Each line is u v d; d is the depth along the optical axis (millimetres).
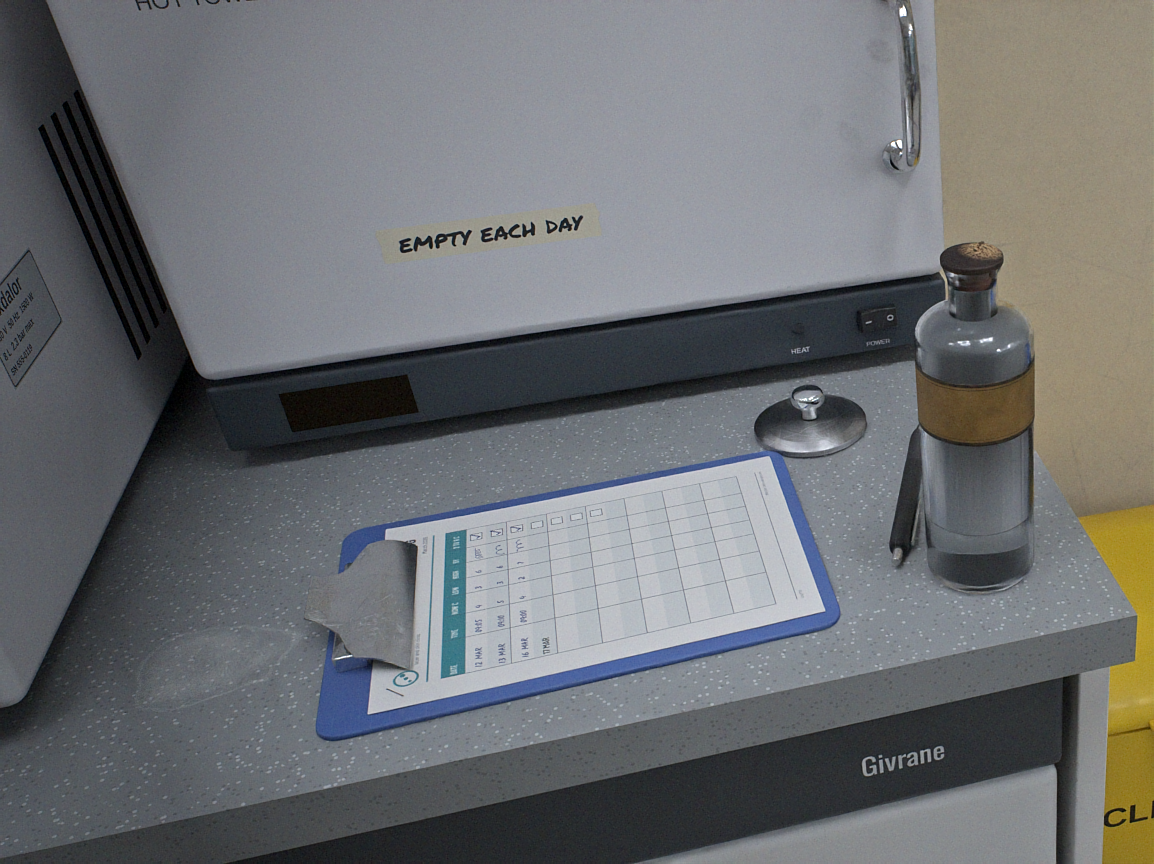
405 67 662
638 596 642
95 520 661
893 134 753
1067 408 1318
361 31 648
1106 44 1126
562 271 741
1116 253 1238
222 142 657
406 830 607
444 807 568
